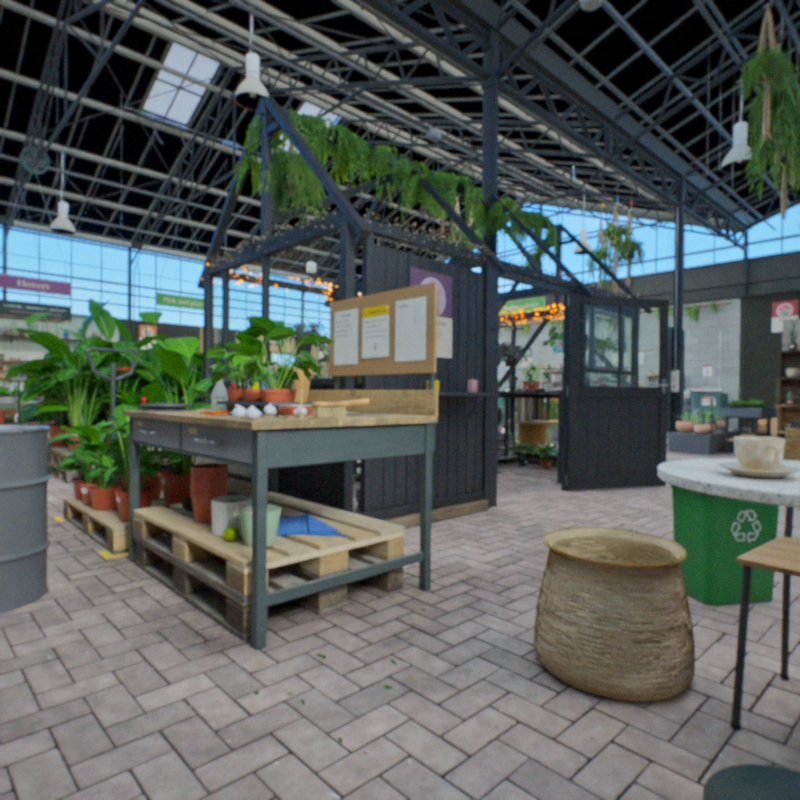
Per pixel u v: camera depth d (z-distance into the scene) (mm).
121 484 3947
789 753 1362
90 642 1934
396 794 1209
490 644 1953
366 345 2854
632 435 5261
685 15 6787
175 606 2265
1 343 13587
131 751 1348
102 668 1751
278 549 2126
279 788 1225
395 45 7409
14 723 1454
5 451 2187
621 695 1570
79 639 1955
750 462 1056
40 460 2340
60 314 14429
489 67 6162
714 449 8777
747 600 1456
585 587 1646
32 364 5535
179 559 2367
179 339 3349
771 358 12948
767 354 13007
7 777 1252
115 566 2784
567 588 1689
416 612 2229
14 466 2215
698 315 14070
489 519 3924
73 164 12469
